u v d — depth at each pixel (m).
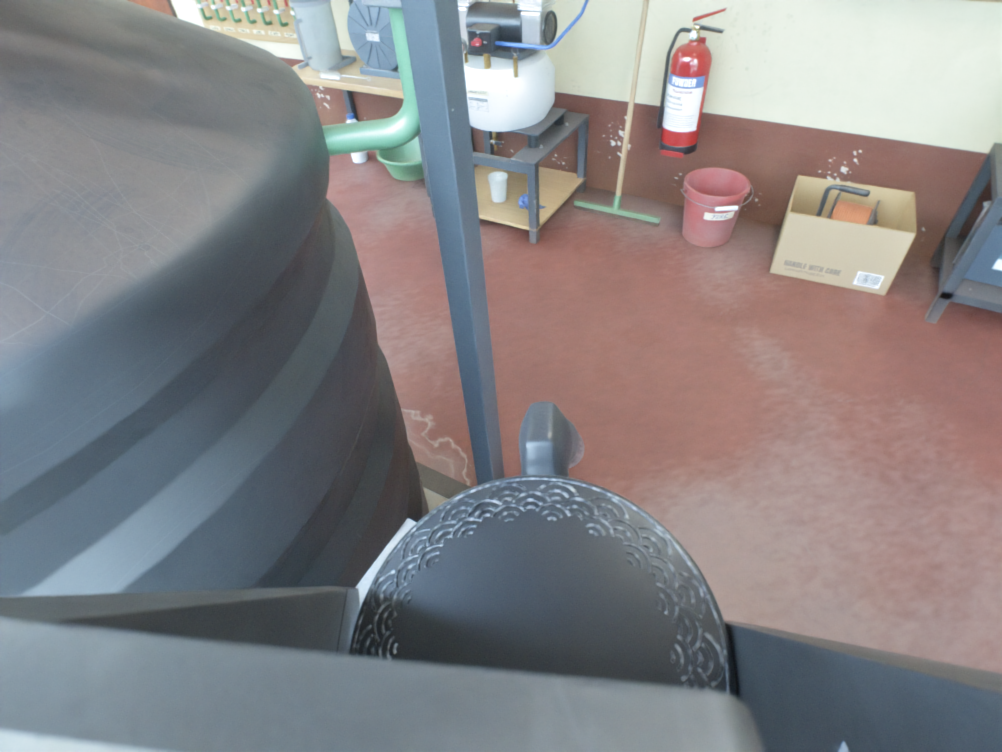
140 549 0.336
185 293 0.302
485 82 2.143
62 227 0.280
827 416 1.685
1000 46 1.714
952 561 1.352
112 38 0.376
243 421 0.383
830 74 1.984
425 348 2.018
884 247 1.943
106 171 0.306
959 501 1.461
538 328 2.053
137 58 0.374
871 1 1.802
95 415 0.279
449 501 0.139
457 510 0.136
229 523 0.381
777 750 0.090
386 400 0.662
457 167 0.472
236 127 0.375
